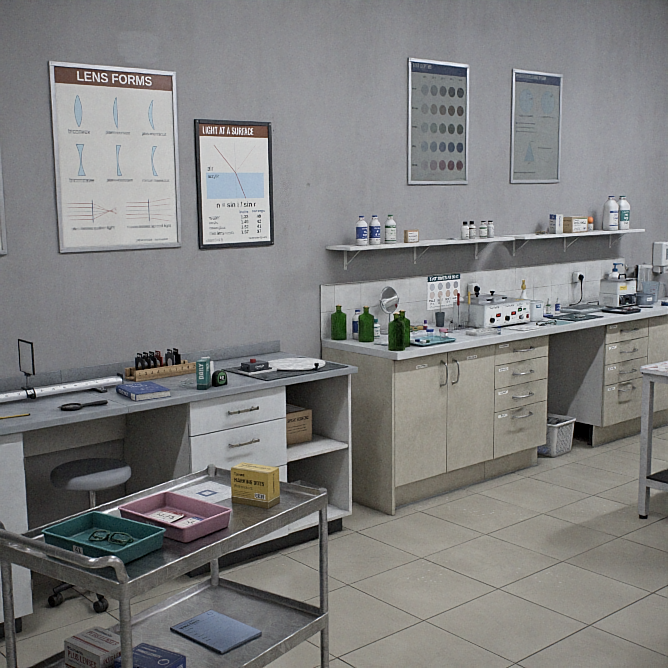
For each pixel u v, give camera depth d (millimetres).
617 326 6157
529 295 6439
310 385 4857
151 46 4413
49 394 3965
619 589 4037
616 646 3536
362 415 5069
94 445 4444
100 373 4393
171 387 4156
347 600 3952
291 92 4966
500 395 5451
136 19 4350
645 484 4854
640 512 4894
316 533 4663
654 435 6541
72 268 4277
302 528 4533
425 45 5562
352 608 3876
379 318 5544
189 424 4036
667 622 3729
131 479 4496
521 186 6276
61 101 4154
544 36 6261
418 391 5000
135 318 4511
